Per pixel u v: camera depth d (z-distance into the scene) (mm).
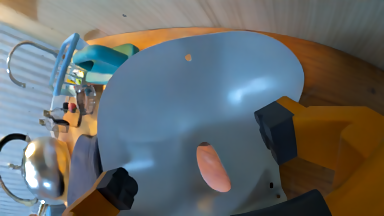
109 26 263
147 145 94
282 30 124
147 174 94
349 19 57
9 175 549
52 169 230
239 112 113
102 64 208
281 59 95
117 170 65
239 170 98
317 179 85
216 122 109
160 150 98
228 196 84
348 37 73
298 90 102
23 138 221
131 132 88
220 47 93
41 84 893
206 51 92
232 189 87
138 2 160
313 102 102
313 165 91
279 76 103
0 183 97
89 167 199
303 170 95
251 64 101
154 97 89
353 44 74
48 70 923
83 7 189
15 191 570
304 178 92
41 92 909
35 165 198
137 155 92
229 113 112
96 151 212
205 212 85
